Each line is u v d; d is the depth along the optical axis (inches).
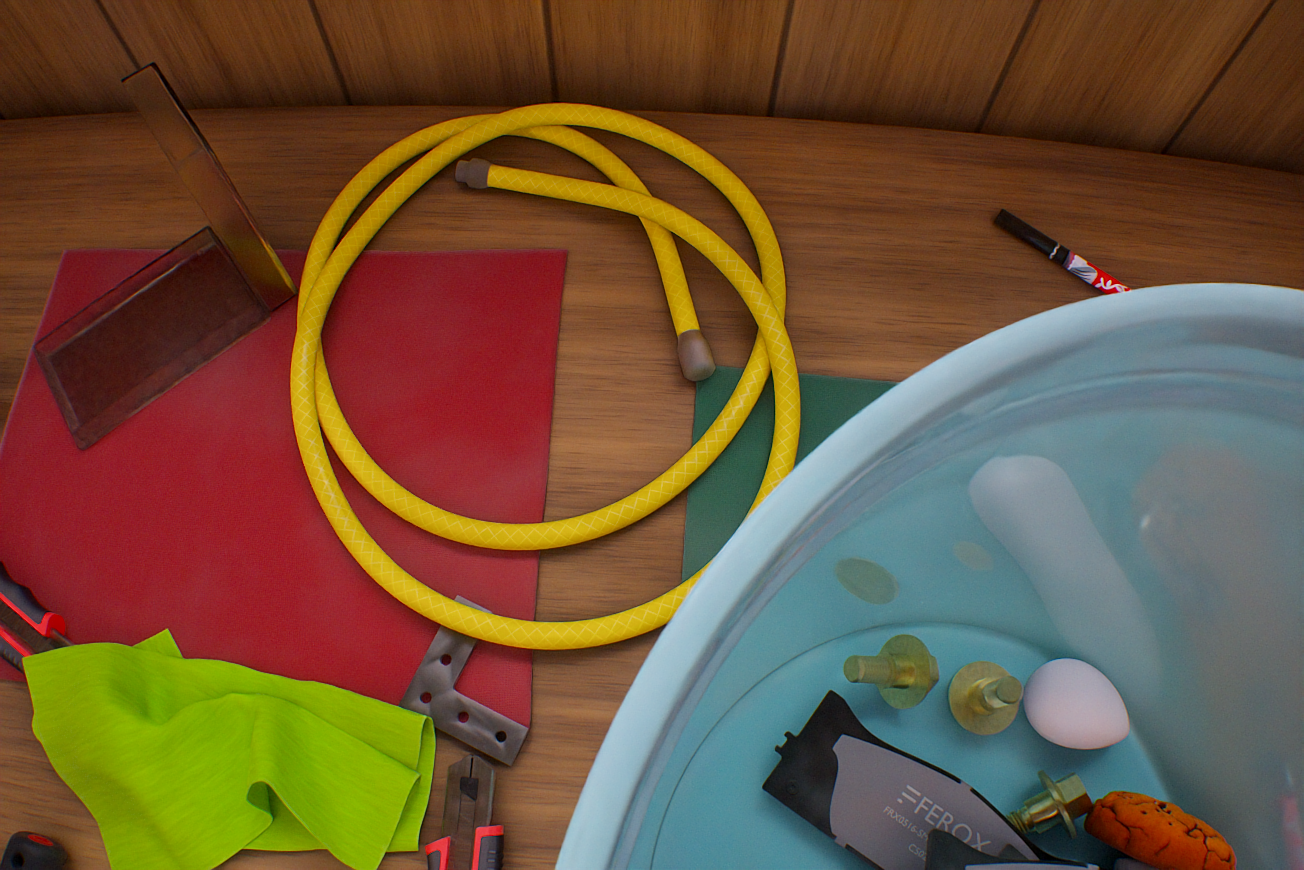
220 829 15.21
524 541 17.18
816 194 20.86
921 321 19.61
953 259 20.22
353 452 17.83
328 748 15.92
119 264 20.12
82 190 21.05
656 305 19.71
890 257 20.22
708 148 21.34
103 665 15.62
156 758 14.91
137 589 17.22
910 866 14.31
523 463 18.28
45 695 15.52
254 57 21.30
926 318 19.64
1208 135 21.73
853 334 19.47
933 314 19.67
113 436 18.49
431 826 15.70
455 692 16.37
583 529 17.28
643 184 20.47
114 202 20.88
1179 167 21.42
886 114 22.42
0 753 15.92
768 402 18.81
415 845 15.30
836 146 21.41
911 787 14.62
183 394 18.87
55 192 21.05
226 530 17.73
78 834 15.41
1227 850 12.67
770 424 18.64
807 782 14.98
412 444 18.45
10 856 14.16
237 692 16.29
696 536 17.72
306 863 15.39
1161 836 12.78
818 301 19.77
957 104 21.83
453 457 18.35
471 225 20.50
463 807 15.45
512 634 16.34
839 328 19.52
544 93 22.45
